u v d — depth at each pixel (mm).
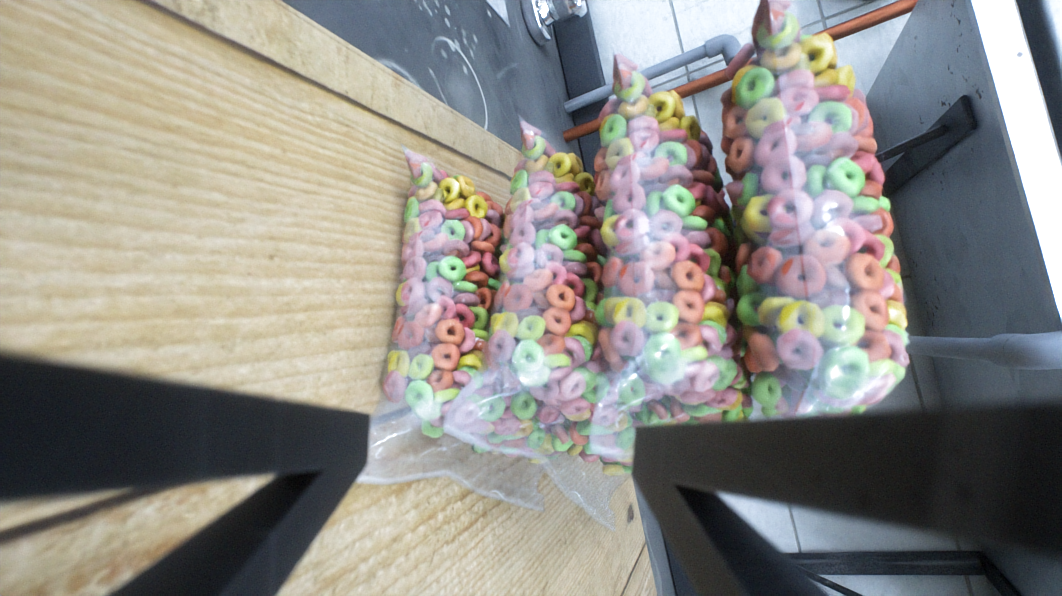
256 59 206
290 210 205
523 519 320
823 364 143
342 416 81
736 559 65
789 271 153
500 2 490
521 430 258
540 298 206
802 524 569
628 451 255
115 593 53
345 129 246
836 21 547
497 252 263
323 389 201
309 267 208
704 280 178
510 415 243
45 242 131
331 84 244
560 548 358
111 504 131
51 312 129
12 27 134
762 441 58
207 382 160
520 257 217
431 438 255
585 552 395
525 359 191
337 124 242
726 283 191
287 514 67
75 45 147
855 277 148
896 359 149
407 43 319
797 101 164
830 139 162
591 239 234
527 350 187
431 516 242
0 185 125
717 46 553
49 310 128
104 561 128
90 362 134
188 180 169
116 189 148
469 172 355
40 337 126
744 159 174
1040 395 320
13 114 130
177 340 155
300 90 224
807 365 145
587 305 214
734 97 182
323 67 241
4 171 126
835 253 149
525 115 492
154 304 151
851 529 550
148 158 159
